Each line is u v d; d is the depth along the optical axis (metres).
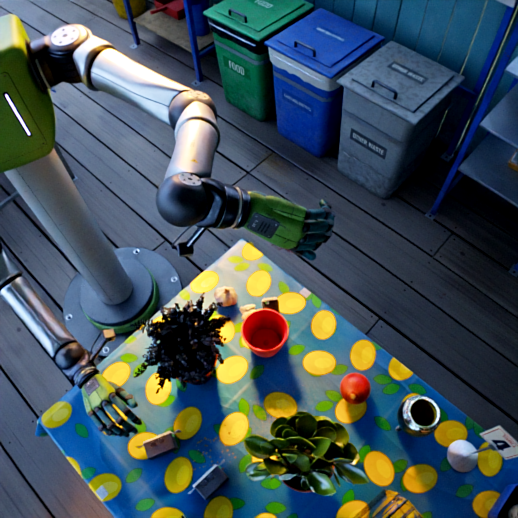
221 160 2.426
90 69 0.905
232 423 1.032
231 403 1.055
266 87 2.348
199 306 0.944
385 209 2.223
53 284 2.079
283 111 2.321
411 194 2.265
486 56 1.902
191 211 0.581
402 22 2.093
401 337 1.888
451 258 2.070
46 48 0.897
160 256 2.079
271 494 0.950
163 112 0.878
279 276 1.221
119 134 2.564
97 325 1.859
